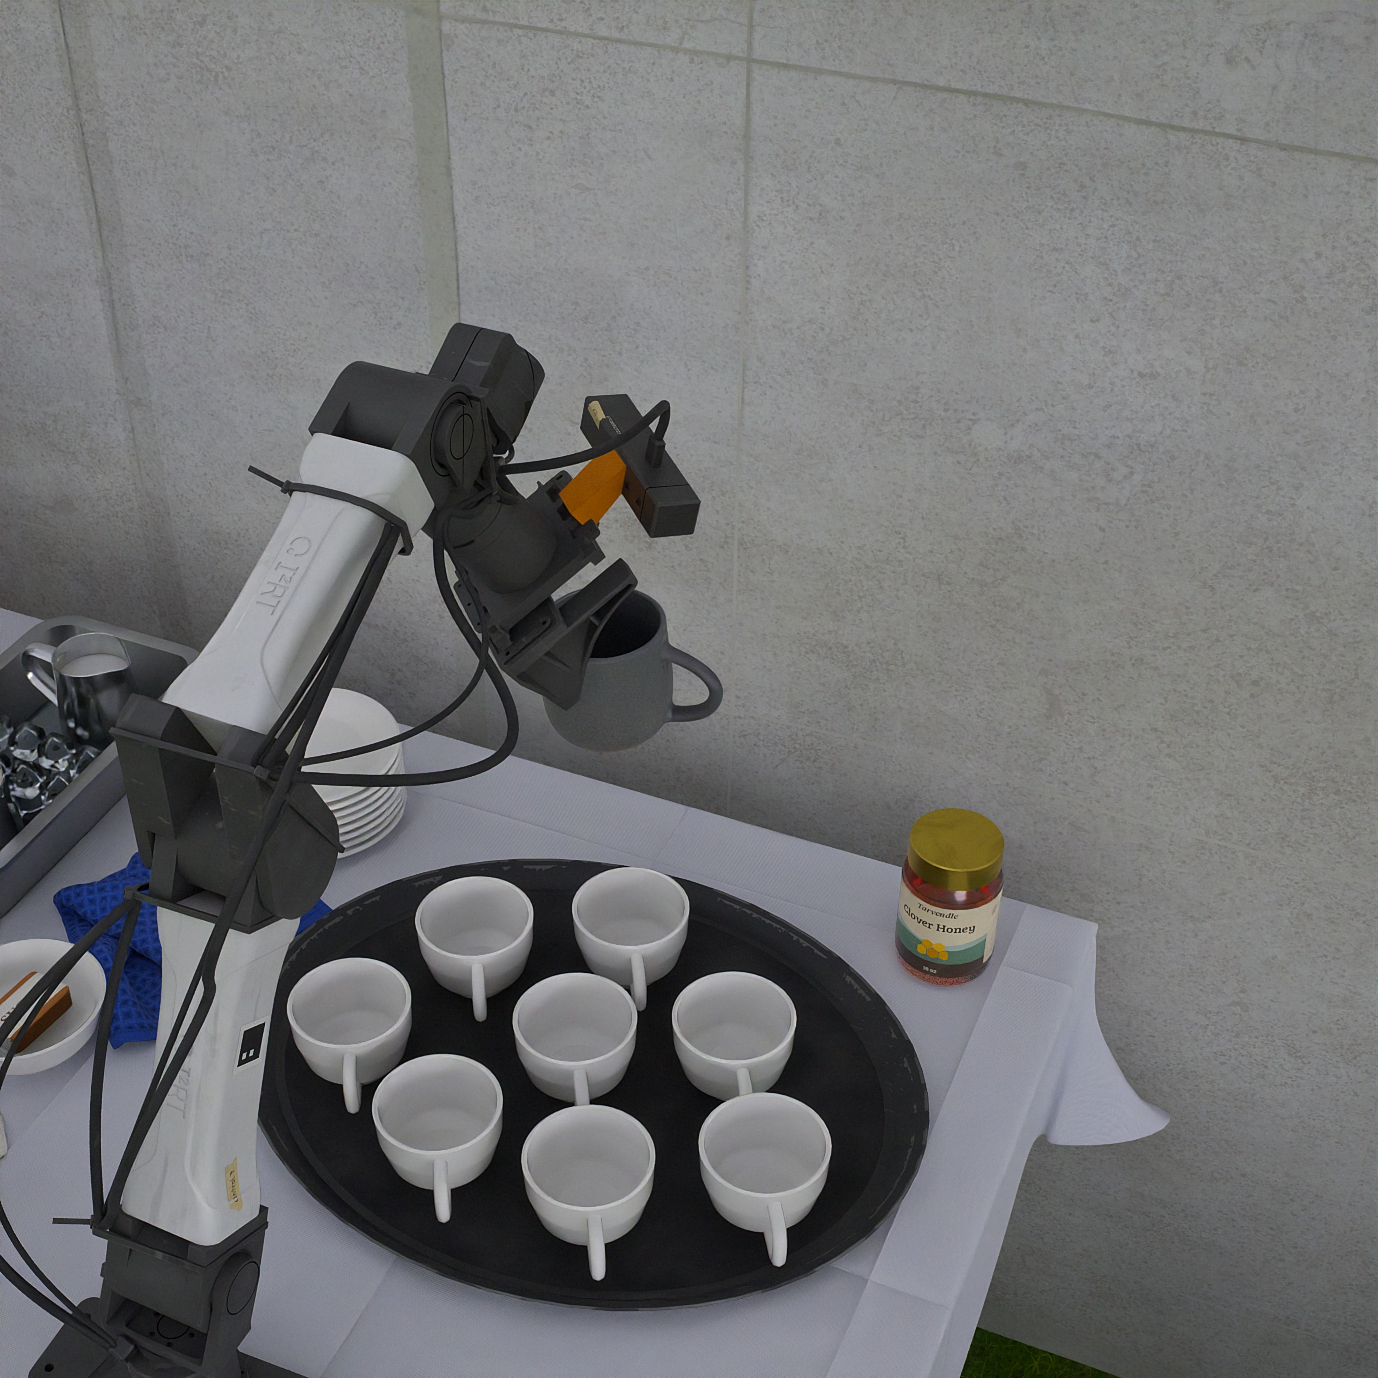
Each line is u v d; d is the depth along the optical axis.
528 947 1.429
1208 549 1.441
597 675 1.278
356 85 1.516
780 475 1.560
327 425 1.086
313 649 1.043
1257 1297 1.881
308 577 1.041
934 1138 1.355
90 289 1.753
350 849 1.562
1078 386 1.414
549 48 1.423
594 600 1.217
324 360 1.690
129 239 1.701
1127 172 1.308
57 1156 1.337
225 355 1.730
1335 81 1.217
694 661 1.300
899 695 1.646
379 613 1.834
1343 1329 1.864
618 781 1.830
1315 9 1.196
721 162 1.425
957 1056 1.415
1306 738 1.502
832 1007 1.445
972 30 1.297
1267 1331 1.907
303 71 1.529
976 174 1.356
